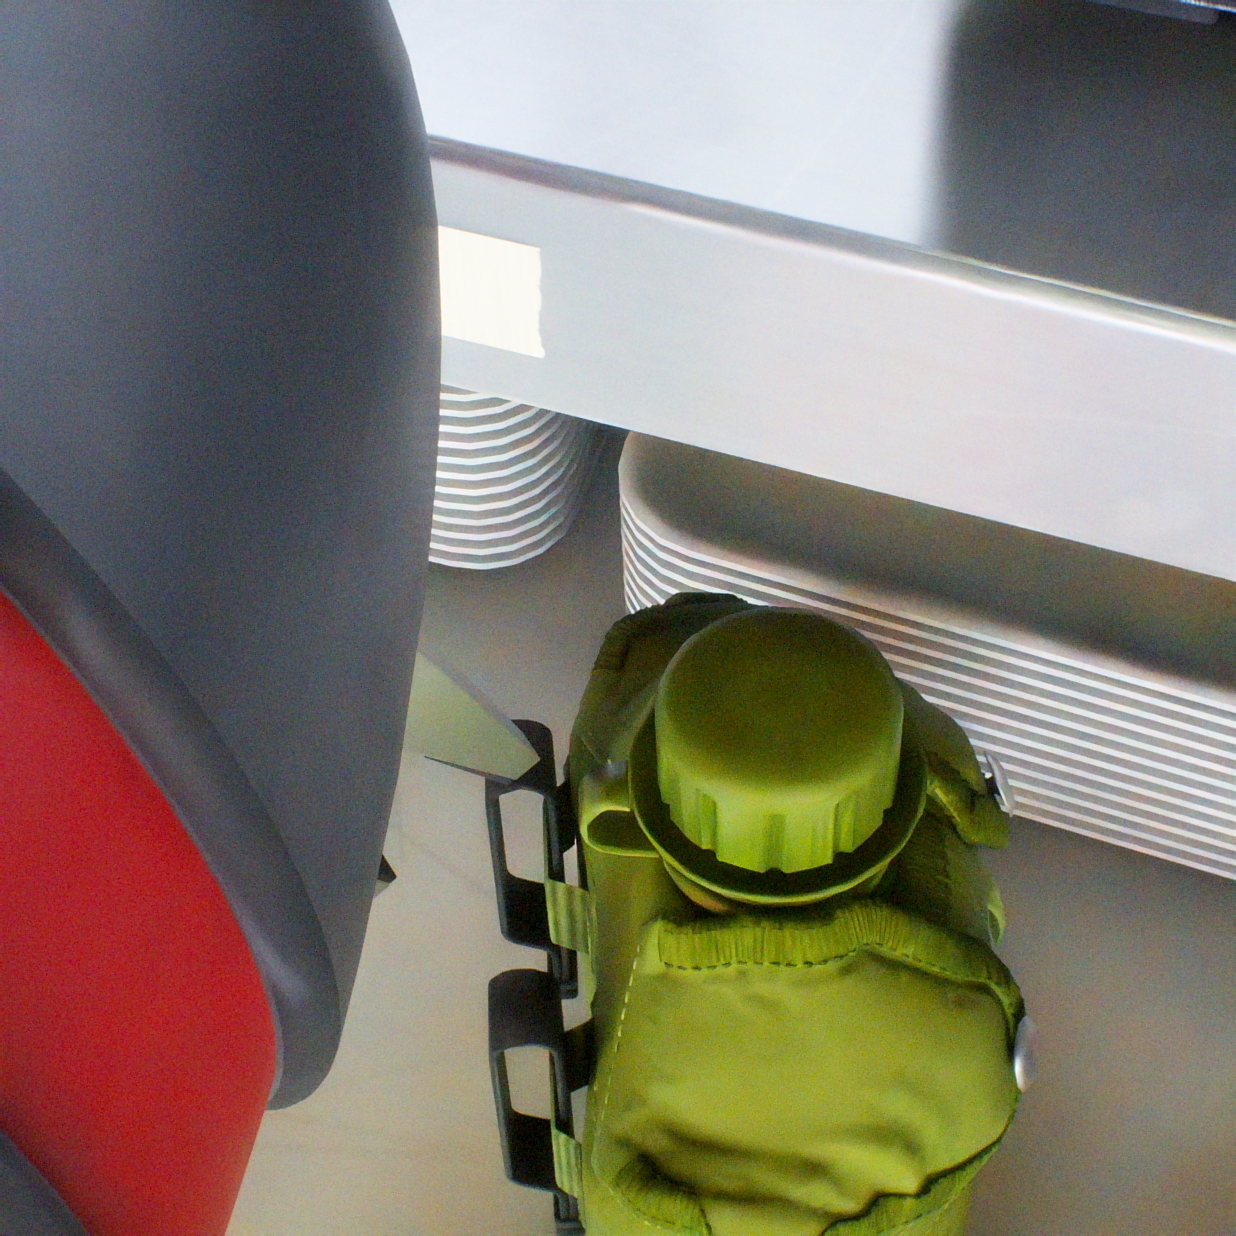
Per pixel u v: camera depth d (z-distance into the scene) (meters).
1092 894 0.772
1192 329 0.328
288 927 0.187
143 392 0.183
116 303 0.185
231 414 0.190
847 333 0.345
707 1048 0.569
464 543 0.815
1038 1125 0.735
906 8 0.356
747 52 0.353
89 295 0.183
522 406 0.777
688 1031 0.571
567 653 0.820
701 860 0.561
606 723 0.628
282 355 0.198
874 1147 0.568
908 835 0.560
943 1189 0.582
